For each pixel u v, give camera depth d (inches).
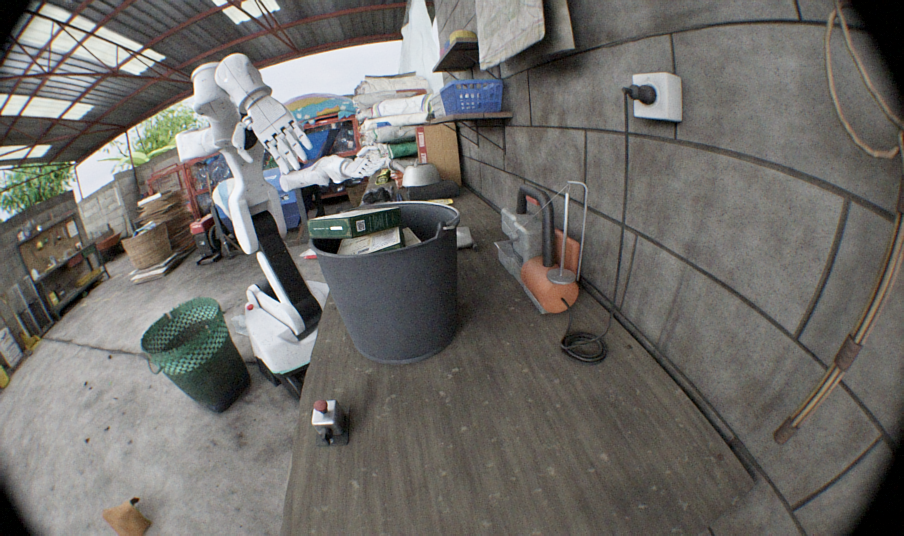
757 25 5.00
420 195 66.61
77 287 100.16
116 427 33.33
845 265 4.49
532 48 22.06
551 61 26.62
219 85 14.99
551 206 25.26
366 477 14.28
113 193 171.33
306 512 11.77
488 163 58.12
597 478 12.42
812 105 4.33
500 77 41.00
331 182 178.23
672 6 9.58
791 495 4.52
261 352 42.10
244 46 136.56
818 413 5.01
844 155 3.47
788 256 8.12
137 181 176.28
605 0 14.77
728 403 12.10
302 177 44.84
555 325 25.49
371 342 22.05
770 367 9.16
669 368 18.52
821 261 5.98
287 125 18.27
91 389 40.75
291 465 14.83
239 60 14.62
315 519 11.43
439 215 25.71
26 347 46.83
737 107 9.09
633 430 14.63
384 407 19.29
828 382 4.21
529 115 35.77
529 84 33.05
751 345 10.81
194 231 112.72
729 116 9.90
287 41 151.68
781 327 8.70
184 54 111.24
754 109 8.01
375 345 22.12
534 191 26.76
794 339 7.73
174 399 45.13
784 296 8.51
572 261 26.02
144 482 24.91
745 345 11.29
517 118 39.69
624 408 16.35
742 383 11.19
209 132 26.16
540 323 26.03
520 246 30.04
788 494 4.79
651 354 20.82
